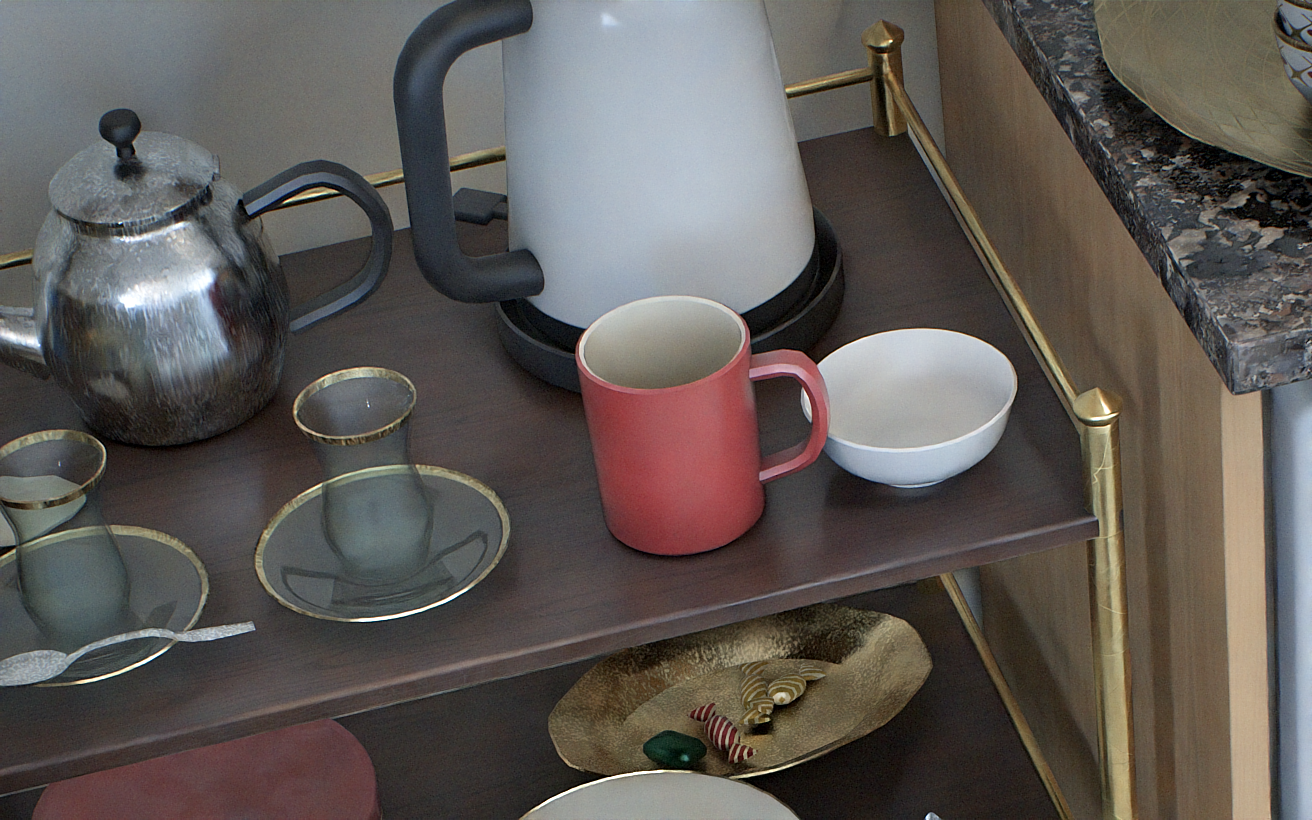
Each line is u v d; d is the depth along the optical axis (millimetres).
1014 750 2201
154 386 1918
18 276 2163
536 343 1958
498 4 1852
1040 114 1986
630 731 2238
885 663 2246
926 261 2021
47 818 2125
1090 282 1965
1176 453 1876
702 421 1796
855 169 2099
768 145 1915
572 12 1847
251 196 1930
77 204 1894
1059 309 2045
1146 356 1889
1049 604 2239
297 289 2063
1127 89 1897
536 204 1923
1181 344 1820
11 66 2086
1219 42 1914
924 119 2244
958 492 1862
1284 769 1943
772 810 2119
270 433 1961
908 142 2115
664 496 1819
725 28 1867
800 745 2213
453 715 2277
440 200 1885
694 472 1812
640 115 1870
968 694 2244
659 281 1918
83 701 1806
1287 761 1934
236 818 2109
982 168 2146
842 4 2186
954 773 2191
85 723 1793
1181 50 1912
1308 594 1842
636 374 1861
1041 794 2169
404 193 2190
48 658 1804
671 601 1819
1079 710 2226
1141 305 1876
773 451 1904
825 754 2206
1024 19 1961
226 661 1818
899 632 2255
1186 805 2024
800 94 2098
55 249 1910
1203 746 1959
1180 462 1872
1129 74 1881
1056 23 1954
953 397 1900
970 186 2187
